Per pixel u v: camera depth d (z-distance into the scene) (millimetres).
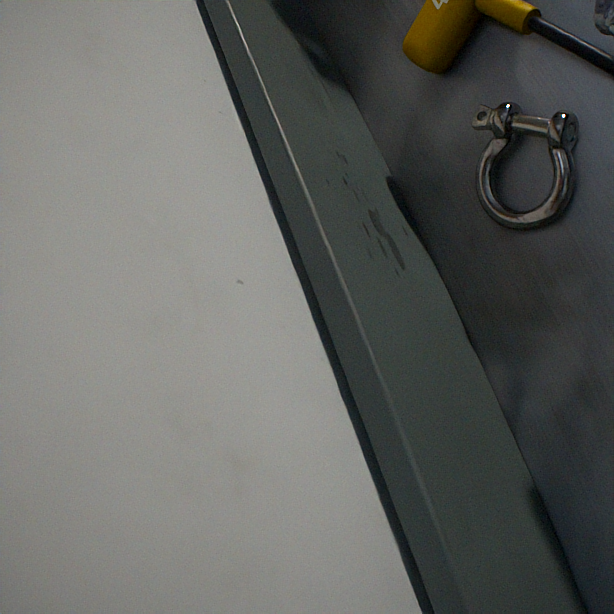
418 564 178
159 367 163
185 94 239
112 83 212
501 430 224
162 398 159
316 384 201
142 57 233
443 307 243
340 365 214
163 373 163
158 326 170
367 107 291
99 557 126
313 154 239
